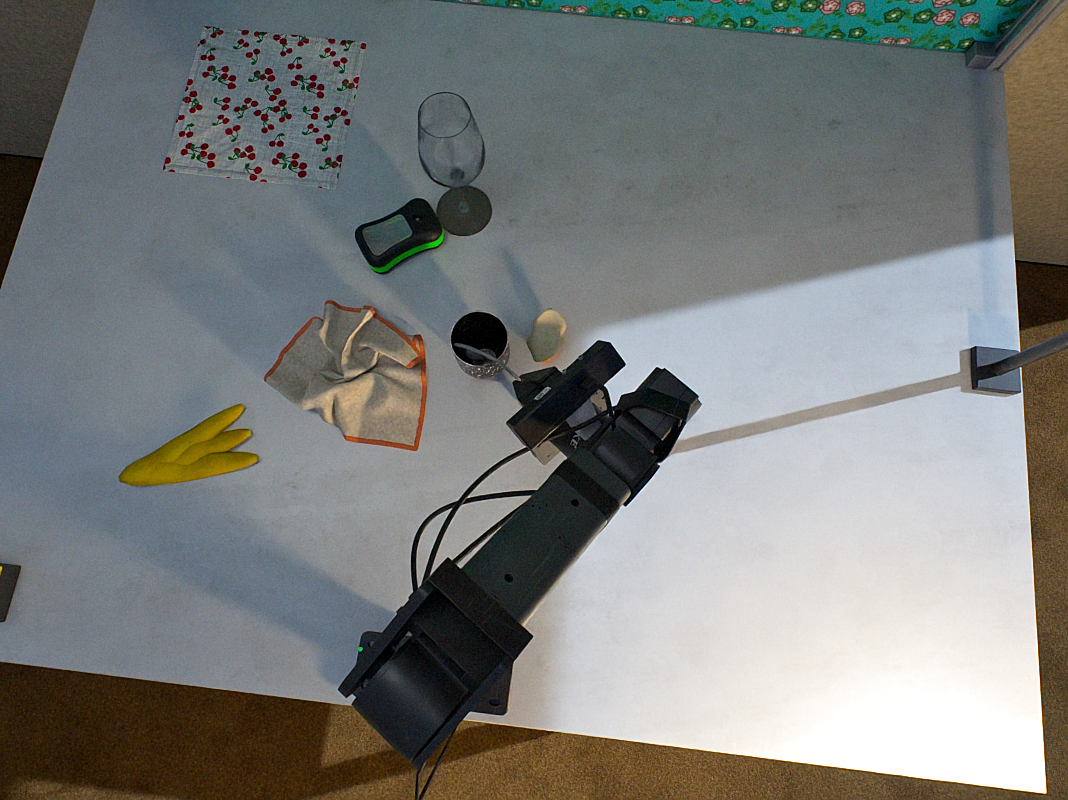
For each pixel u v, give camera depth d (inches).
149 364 37.53
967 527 35.50
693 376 37.44
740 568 34.96
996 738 33.05
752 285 38.76
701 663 33.85
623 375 37.45
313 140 40.92
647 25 43.03
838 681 33.66
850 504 35.77
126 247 39.23
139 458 36.26
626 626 34.26
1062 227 67.85
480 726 63.87
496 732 63.74
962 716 33.29
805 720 33.22
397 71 42.15
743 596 34.63
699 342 37.92
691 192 40.18
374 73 42.12
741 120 41.37
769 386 37.32
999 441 36.61
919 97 41.80
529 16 43.17
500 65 42.28
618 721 33.19
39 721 63.87
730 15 41.90
